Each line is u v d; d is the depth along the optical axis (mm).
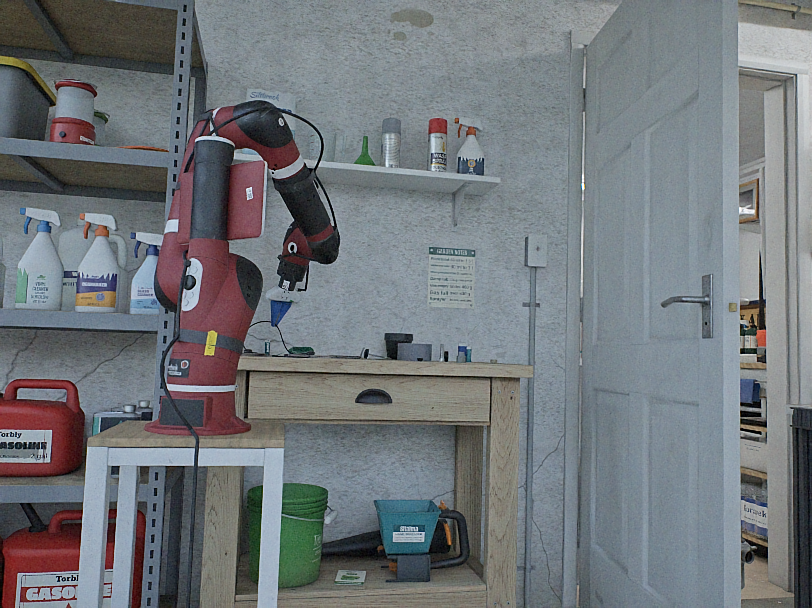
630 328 1986
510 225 2375
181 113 1725
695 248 1644
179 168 1715
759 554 3038
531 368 1880
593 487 2246
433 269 2301
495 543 1881
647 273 1903
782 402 2628
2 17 1884
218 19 2211
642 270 1919
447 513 1948
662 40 1858
